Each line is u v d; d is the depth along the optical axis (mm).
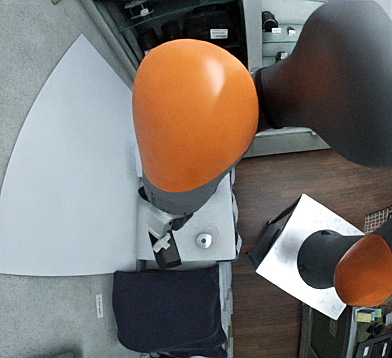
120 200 664
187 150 145
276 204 1643
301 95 129
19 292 234
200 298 605
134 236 707
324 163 1648
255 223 1632
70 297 380
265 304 1344
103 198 579
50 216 374
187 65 113
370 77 54
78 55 480
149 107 137
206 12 701
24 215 301
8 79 247
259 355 1149
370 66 51
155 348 459
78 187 481
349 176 1528
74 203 458
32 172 338
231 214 666
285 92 164
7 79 244
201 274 644
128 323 466
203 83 113
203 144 139
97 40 581
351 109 74
